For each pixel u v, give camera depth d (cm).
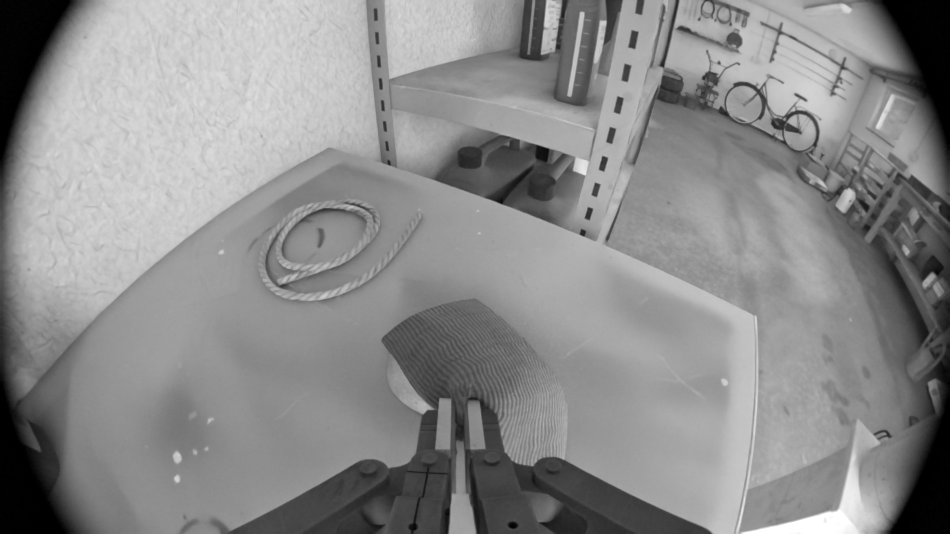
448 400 13.1
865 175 218.1
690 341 24.0
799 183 271.9
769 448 85.8
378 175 39.6
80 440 12.5
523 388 14.9
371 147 54.4
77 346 18.3
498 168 69.9
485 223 33.4
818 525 17.1
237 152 33.2
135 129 20.2
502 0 64.5
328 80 40.1
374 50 42.5
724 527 13.5
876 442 17.2
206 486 14.1
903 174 153.4
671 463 17.2
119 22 13.1
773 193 236.2
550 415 16.1
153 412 16.5
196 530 11.8
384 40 40.5
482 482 8.3
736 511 14.1
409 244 30.7
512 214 34.6
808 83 314.4
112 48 13.9
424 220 33.3
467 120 43.5
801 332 124.2
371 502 8.0
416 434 18.8
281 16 28.6
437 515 6.5
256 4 25.0
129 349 19.7
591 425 19.4
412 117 60.0
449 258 29.6
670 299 27.2
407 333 16.6
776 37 306.8
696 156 265.6
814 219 214.4
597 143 35.8
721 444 17.7
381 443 18.2
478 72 52.7
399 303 25.9
